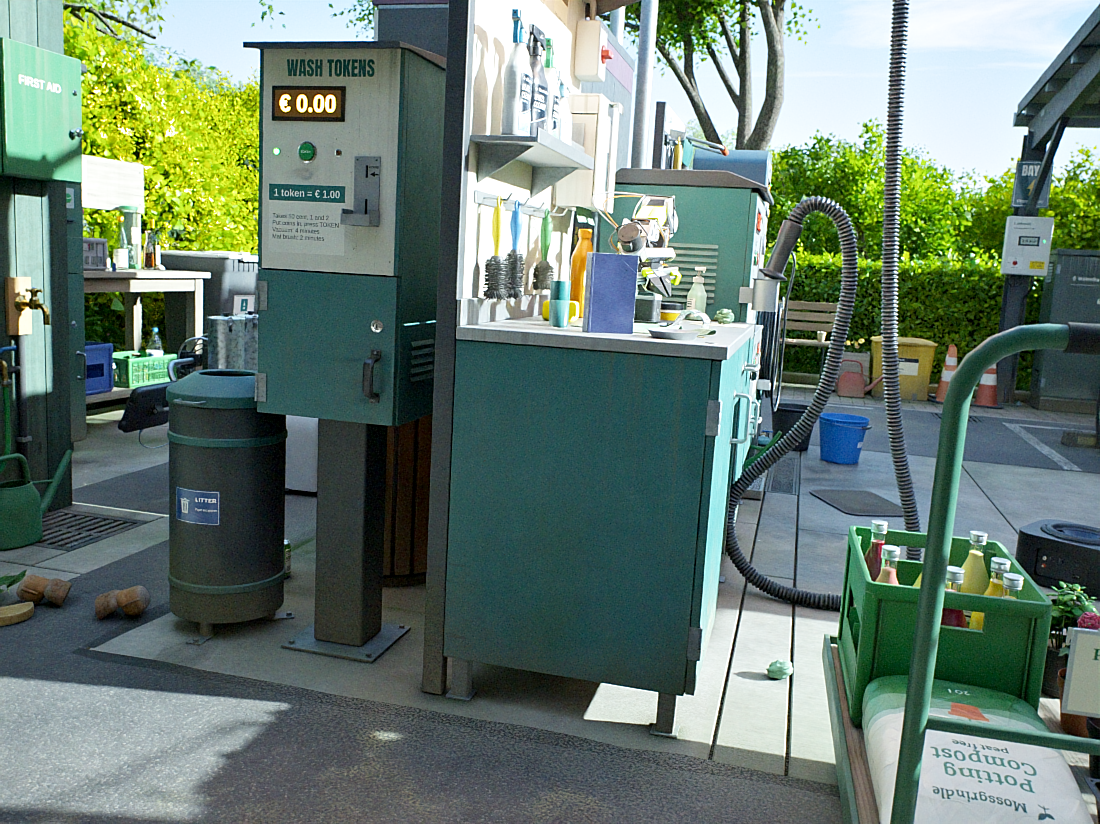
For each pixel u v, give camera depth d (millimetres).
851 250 2910
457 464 2182
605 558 2120
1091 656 1064
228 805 1782
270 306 2331
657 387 2038
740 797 1908
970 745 1416
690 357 2010
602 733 2140
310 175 2258
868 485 4916
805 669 2553
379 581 2581
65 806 1749
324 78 2216
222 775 1881
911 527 2984
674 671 2113
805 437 5772
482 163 2174
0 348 3231
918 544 2003
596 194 2608
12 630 2513
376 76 2183
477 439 2161
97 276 4964
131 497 3883
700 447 2032
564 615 2163
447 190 2102
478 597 2213
